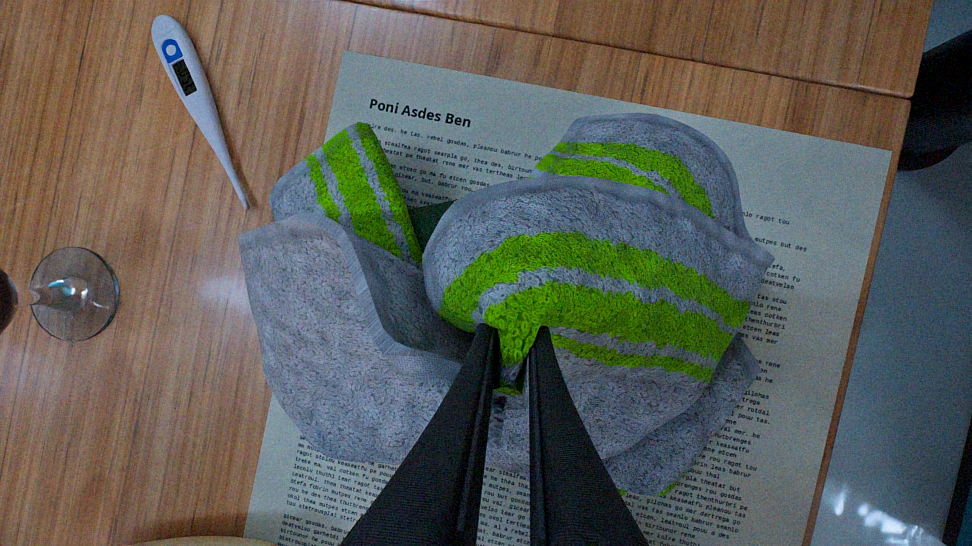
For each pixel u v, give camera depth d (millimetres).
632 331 125
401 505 50
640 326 126
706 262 164
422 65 227
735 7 215
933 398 1080
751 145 214
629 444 187
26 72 245
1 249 246
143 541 240
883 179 209
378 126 228
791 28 213
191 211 237
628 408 176
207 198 237
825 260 212
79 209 242
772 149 213
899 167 1065
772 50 214
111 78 241
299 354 189
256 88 234
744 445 214
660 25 218
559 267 101
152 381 239
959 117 873
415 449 60
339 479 230
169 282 238
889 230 1088
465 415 68
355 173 178
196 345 237
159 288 239
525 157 223
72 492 243
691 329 145
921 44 209
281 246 164
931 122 924
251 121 235
